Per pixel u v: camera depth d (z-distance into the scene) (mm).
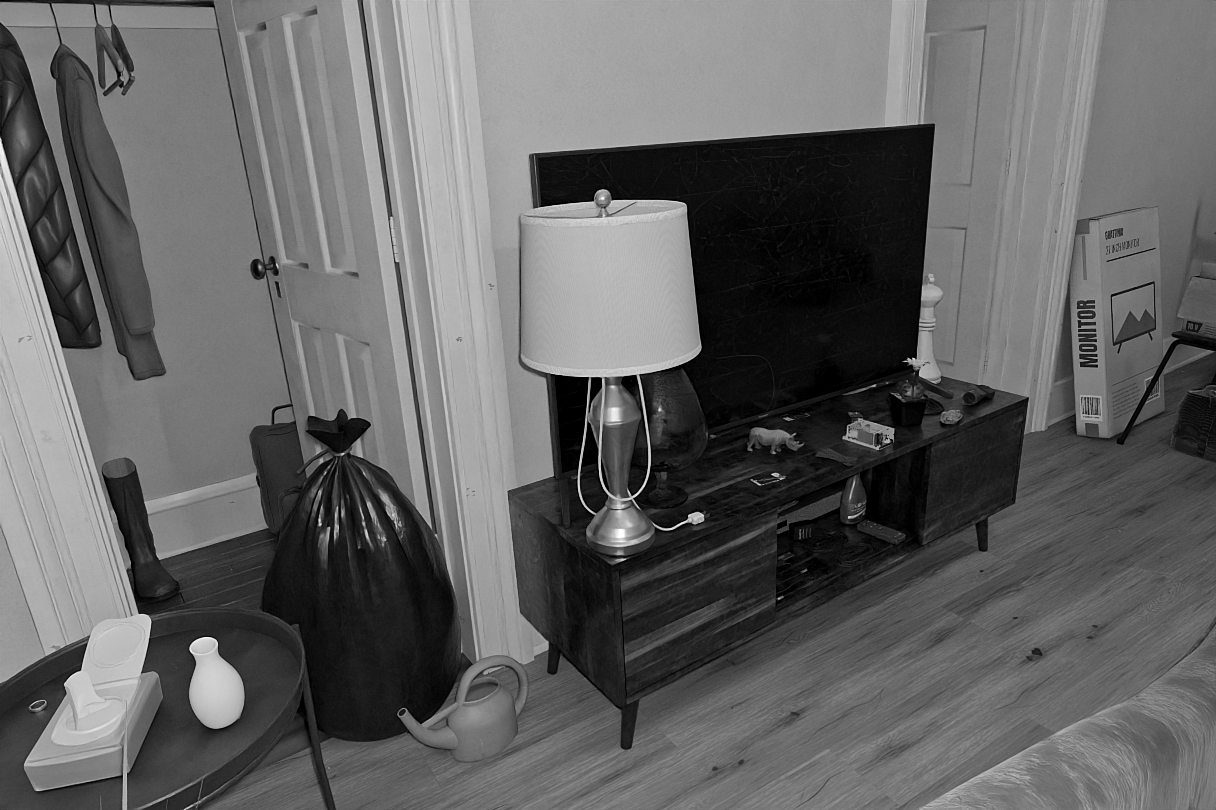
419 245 1643
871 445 1927
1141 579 2193
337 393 2099
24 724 1141
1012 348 3132
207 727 1114
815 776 1605
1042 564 2291
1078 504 2616
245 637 1312
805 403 2055
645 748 1702
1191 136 3394
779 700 1819
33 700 1190
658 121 1868
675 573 1585
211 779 997
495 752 1703
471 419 1763
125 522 2395
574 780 1629
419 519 1699
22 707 1176
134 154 2313
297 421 2360
